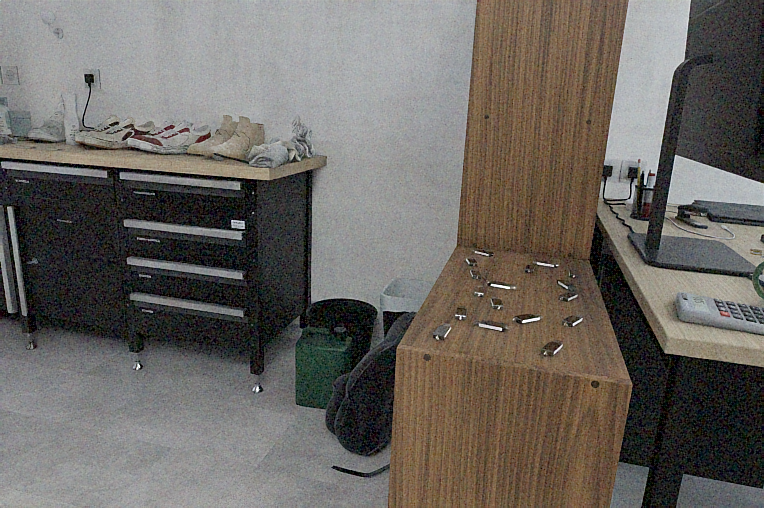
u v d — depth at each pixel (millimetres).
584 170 1394
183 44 2352
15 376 2116
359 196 2312
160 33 2367
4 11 2545
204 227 1951
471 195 1485
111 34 2430
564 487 860
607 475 837
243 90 2332
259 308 1988
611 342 936
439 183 2210
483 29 1374
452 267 1326
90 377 2134
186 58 2364
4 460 1640
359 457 1729
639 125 1968
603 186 2050
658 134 1959
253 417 1918
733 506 1587
